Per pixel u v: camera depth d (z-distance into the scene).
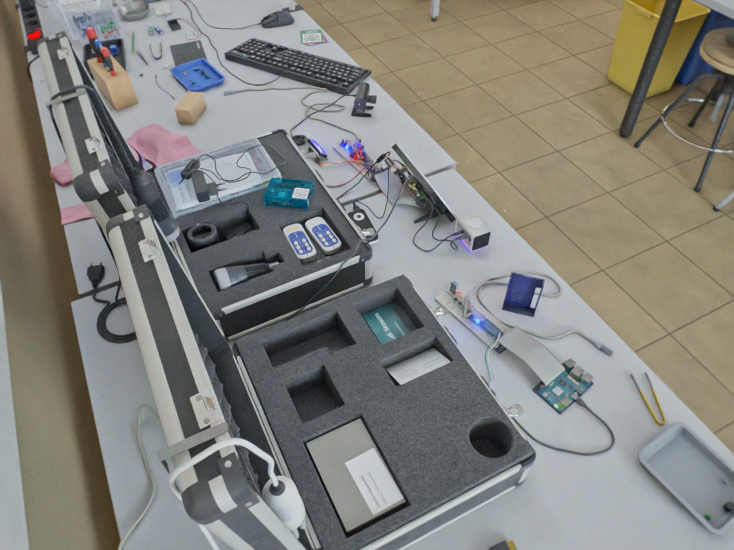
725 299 2.047
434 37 3.393
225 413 0.786
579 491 0.870
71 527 0.787
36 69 1.757
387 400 0.858
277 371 0.895
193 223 1.147
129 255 0.636
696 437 0.901
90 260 1.212
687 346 1.917
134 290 0.601
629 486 0.874
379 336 0.976
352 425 0.840
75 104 0.841
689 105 2.873
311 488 0.772
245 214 1.184
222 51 1.806
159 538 0.836
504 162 2.591
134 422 0.961
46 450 0.809
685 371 1.853
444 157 1.424
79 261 1.211
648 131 2.576
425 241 1.231
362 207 1.307
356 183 1.363
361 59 3.234
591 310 1.100
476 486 0.788
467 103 2.916
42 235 1.334
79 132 0.794
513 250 1.209
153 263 0.623
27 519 0.657
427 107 2.898
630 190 2.449
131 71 1.735
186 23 1.943
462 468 0.786
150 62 1.769
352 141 1.460
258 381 0.883
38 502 0.708
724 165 2.551
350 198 1.328
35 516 0.683
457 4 3.686
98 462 1.055
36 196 1.439
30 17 1.927
